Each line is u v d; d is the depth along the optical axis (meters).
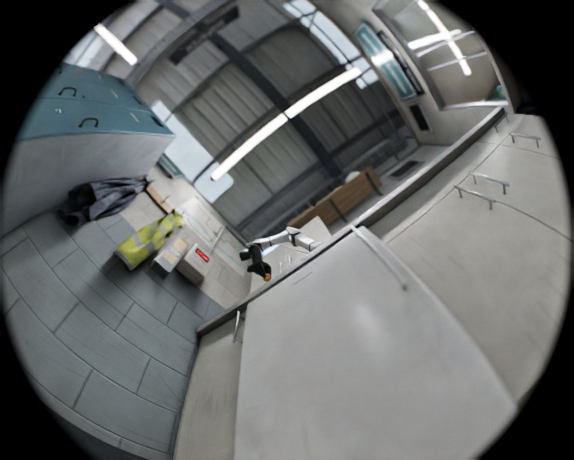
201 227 1.703
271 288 0.826
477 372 0.163
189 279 1.181
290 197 3.936
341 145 3.469
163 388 0.593
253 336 0.631
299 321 0.548
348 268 0.575
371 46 1.269
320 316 0.510
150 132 0.917
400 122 3.227
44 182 0.364
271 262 1.768
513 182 0.305
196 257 1.218
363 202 2.042
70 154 0.430
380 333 0.356
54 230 0.489
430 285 0.379
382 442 0.184
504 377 0.131
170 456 0.369
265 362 0.503
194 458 0.345
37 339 0.246
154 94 2.651
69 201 0.569
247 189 3.804
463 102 1.600
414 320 0.321
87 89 0.474
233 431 0.392
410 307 0.347
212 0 1.339
